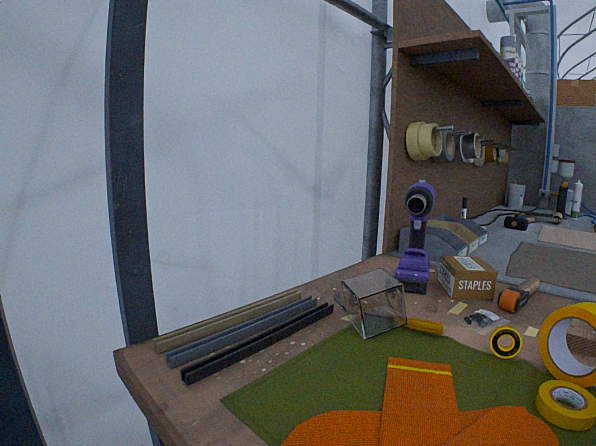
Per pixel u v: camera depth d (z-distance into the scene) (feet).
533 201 7.232
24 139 1.927
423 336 1.691
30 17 1.770
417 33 3.081
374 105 4.732
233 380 1.320
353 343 1.633
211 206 3.192
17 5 1.695
